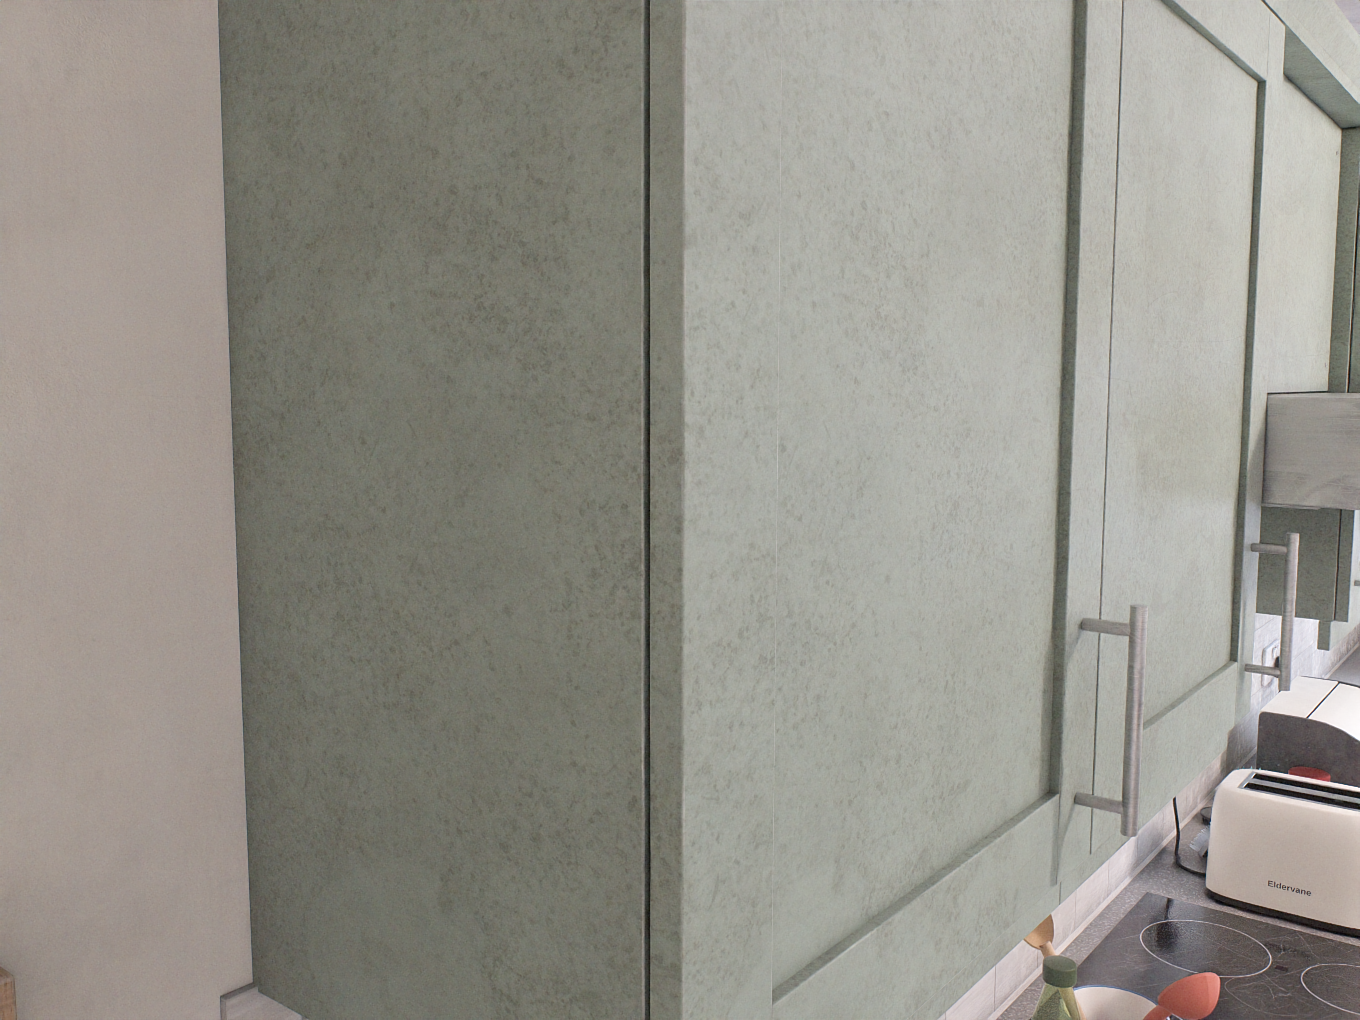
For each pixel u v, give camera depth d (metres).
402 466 0.575
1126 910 1.912
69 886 0.610
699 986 0.503
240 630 0.674
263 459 0.647
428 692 0.577
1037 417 0.777
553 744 0.527
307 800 0.647
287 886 0.666
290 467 0.632
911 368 0.634
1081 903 1.845
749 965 0.532
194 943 0.668
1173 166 0.972
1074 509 0.819
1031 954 1.688
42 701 0.593
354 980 0.634
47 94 0.576
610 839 0.510
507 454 0.530
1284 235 1.466
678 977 0.494
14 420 0.574
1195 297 1.046
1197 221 1.036
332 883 0.639
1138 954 1.752
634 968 0.507
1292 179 1.481
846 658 0.599
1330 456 1.223
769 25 0.497
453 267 0.542
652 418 0.479
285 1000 0.677
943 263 0.656
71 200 0.589
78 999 0.617
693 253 0.467
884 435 0.615
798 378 0.547
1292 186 1.484
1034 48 0.735
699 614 0.485
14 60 0.563
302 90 0.600
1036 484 0.783
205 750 0.665
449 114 0.536
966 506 0.699
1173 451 1.023
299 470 0.627
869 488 0.606
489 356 0.532
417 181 0.552
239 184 0.641
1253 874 1.893
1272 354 1.455
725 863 0.512
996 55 0.692
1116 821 0.939
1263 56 1.151
